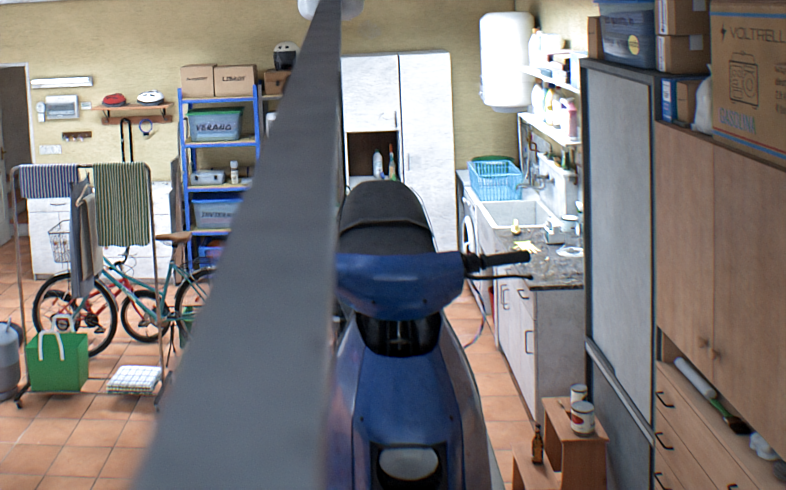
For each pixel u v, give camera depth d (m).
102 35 7.599
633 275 3.139
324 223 0.517
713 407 2.499
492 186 6.640
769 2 2.025
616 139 3.300
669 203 2.711
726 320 2.284
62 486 4.078
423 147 6.807
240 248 0.484
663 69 2.939
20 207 9.407
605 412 3.603
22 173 5.029
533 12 6.406
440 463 1.688
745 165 2.149
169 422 0.307
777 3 1.982
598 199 3.642
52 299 6.922
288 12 7.372
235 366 0.346
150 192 4.941
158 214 7.130
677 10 2.832
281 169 0.648
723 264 2.300
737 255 2.209
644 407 3.032
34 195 5.026
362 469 1.656
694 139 2.486
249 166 7.392
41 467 4.266
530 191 6.404
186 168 7.449
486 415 4.557
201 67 7.084
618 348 3.346
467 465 1.677
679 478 2.644
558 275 4.374
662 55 2.944
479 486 1.722
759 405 2.081
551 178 5.650
